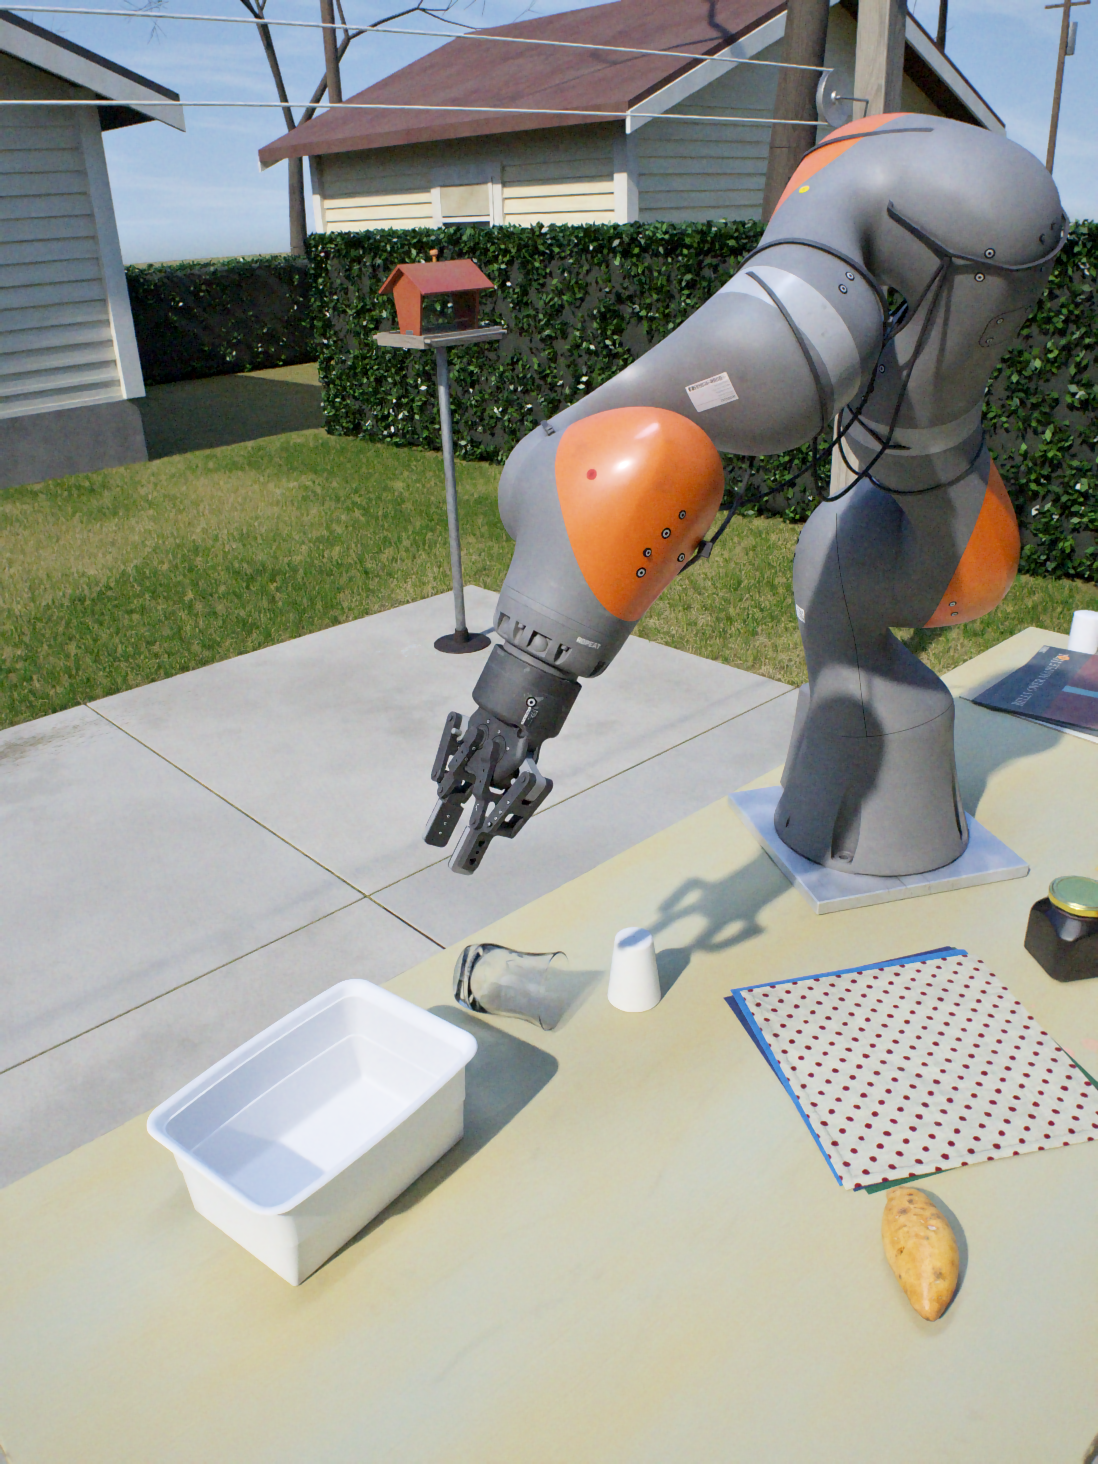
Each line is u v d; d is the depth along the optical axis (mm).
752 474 5743
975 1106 998
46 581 5203
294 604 4739
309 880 2801
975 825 1417
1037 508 4670
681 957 1224
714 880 1360
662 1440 739
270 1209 798
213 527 6020
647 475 776
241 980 2441
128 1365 800
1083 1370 768
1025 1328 801
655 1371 785
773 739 3431
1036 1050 1060
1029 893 1308
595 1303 838
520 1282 857
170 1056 2224
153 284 11245
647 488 777
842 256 844
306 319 12521
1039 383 4523
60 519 6337
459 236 6778
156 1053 2233
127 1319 836
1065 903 1129
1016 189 844
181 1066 2196
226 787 3274
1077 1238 870
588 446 792
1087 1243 865
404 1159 914
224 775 3345
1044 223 856
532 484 819
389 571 5071
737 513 5800
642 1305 835
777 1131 989
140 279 11094
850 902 1288
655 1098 1032
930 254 884
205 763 3423
